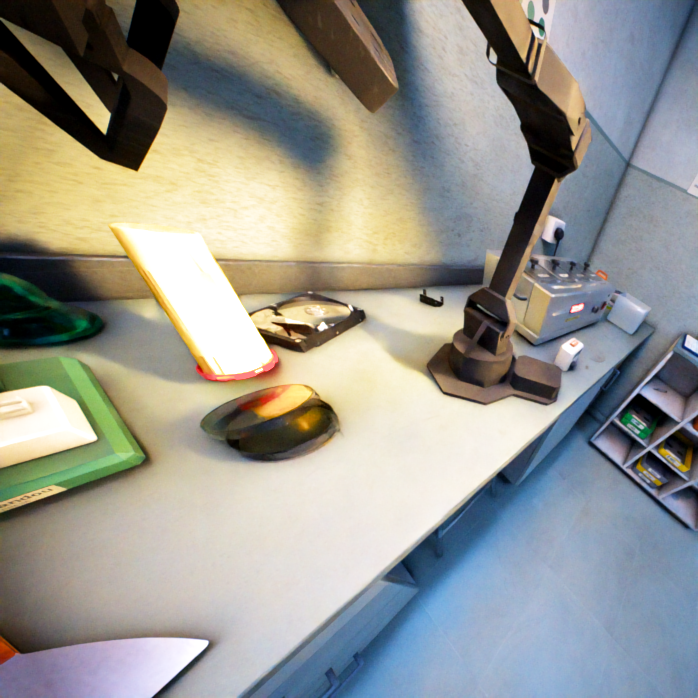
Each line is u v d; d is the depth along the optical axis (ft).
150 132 0.362
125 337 0.945
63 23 0.237
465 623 2.613
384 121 1.328
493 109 1.692
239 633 0.591
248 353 0.943
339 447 0.964
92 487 0.660
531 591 3.039
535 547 3.415
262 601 0.636
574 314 2.334
